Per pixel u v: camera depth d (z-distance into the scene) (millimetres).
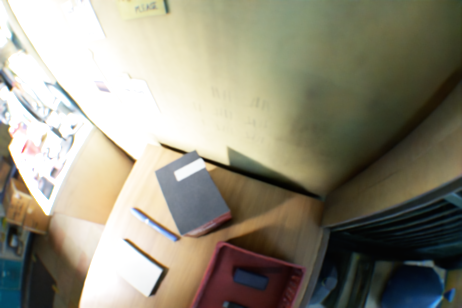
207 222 270
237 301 300
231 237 364
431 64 75
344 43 115
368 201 212
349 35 106
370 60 114
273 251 348
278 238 360
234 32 149
